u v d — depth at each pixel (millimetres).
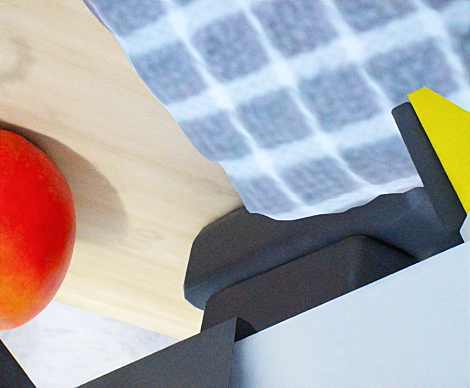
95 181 337
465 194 75
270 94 139
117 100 289
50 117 304
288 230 294
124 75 277
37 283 296
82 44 267
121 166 325
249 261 309
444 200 78
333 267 267
